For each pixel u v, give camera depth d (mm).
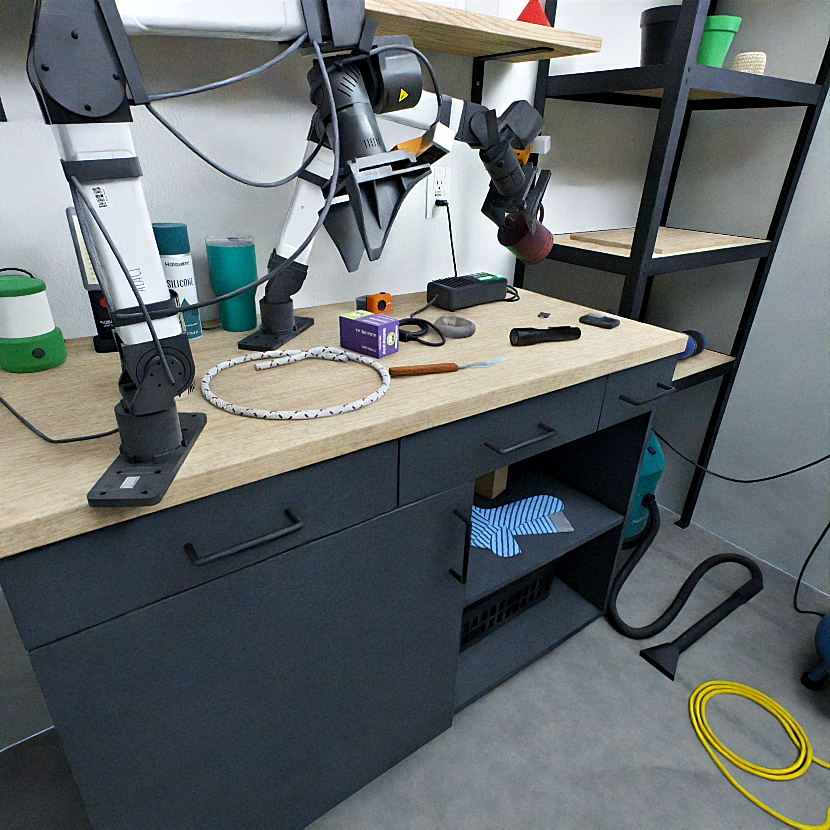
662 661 1487
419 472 847
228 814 890
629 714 1369
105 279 538
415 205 1334
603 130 1603
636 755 1278
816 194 1548
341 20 545
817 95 1439
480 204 1446
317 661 875
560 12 1367
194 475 620
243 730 837
